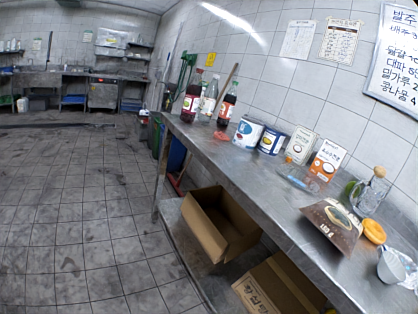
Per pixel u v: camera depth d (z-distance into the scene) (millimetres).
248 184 398
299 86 790
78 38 2389
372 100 467
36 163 1224
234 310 551
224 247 687
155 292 718
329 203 329
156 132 1838
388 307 97
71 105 3116
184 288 787
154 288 739
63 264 639
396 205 382
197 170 1753
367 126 506
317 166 609
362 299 131
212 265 763
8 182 865
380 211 428
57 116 2375
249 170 474
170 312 634
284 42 812
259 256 873
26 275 452
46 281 499
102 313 509
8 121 1652
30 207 822
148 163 1908
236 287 634
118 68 3221
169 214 1020
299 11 664
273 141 624
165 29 2675
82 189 1213
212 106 814
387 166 432
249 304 551
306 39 686
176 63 2176
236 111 1241
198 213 852
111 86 2878
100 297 580
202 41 1591
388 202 400
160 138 1718
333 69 604
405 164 357
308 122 772
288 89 854
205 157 490
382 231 272
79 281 604
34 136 1599
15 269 432
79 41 2441
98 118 2784
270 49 913
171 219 987
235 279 708
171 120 728
